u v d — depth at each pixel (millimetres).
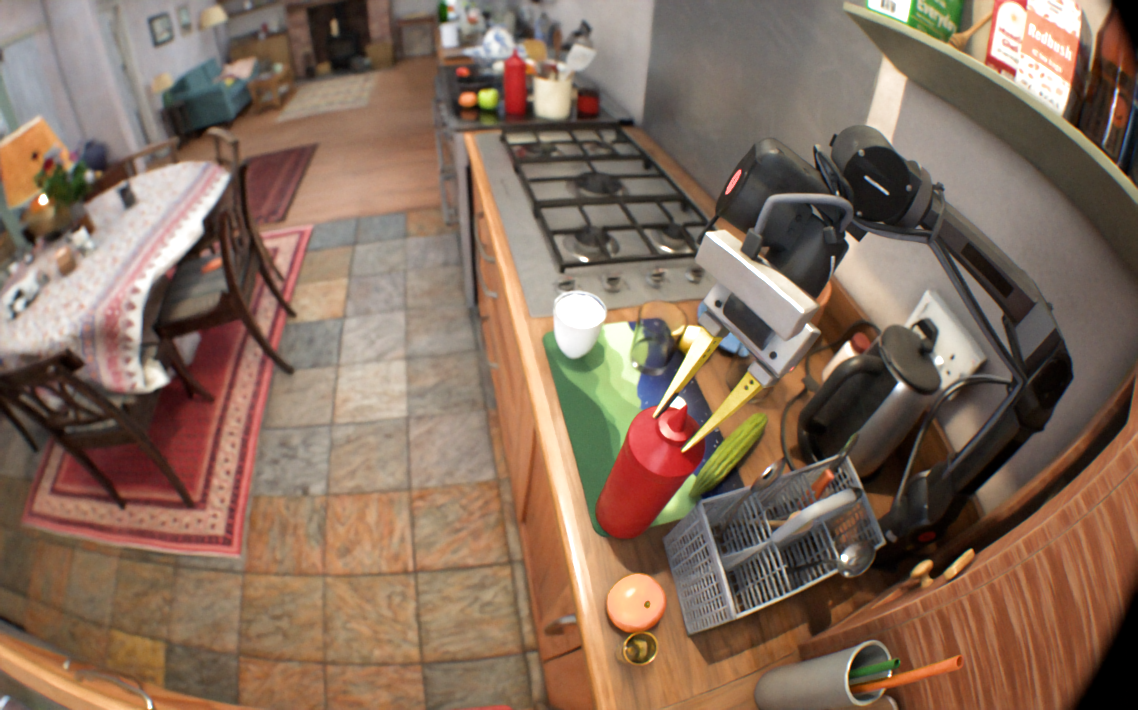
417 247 2517
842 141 223
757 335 289
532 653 1082
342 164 3424
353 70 5805
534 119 1433
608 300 801
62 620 975
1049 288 206
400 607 1204
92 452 1565
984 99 208
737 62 821
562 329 652
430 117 4093
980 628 114
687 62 1032
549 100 1386
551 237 913
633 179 1182
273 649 1076
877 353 420
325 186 3162
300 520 1417
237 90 4658
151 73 3804
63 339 1056
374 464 1581
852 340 568
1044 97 107
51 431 1071
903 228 201
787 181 250
